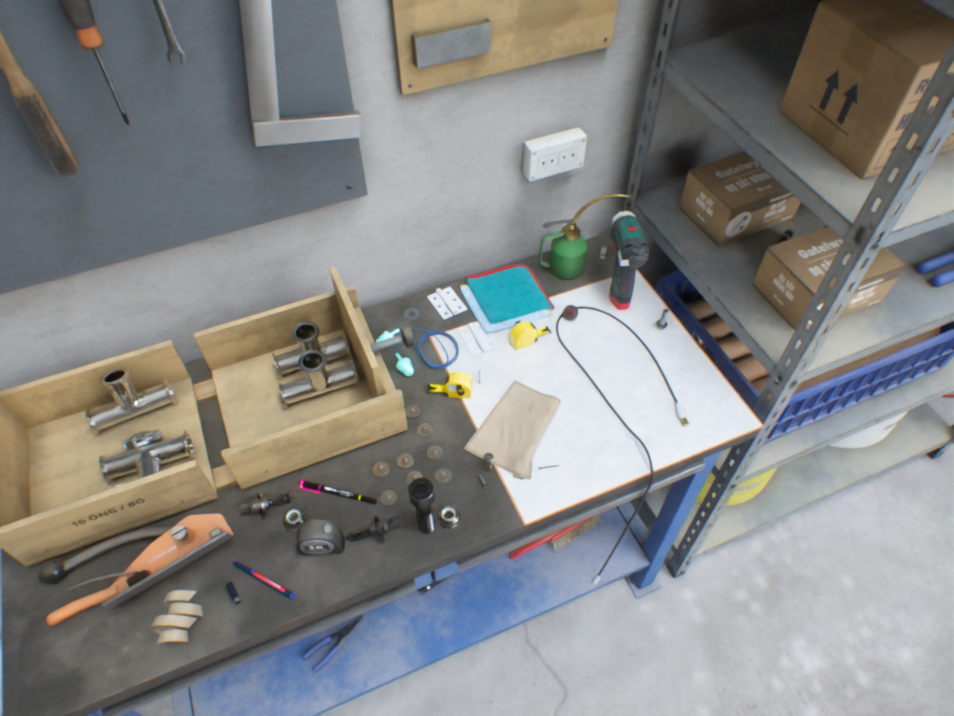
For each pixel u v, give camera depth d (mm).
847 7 1018
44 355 1275
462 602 1754
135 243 1138
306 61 1032
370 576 1122
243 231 1253
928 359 1627
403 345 1416
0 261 1067
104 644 1058
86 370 1224
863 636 1884
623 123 1433
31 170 987
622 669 1834
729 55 1281
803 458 2085
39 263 1095
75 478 1205
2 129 933
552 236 1462
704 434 1283
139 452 1185
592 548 1841
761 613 1923
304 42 1010
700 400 1330
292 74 1037
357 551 1148
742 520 1963
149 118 1000
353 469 1242
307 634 1128
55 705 1007
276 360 1304
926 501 2128
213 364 1337
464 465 1246
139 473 1166
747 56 1279
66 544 1119
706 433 1284
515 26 1157
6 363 1255
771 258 1301
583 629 1898
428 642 1695
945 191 1040
